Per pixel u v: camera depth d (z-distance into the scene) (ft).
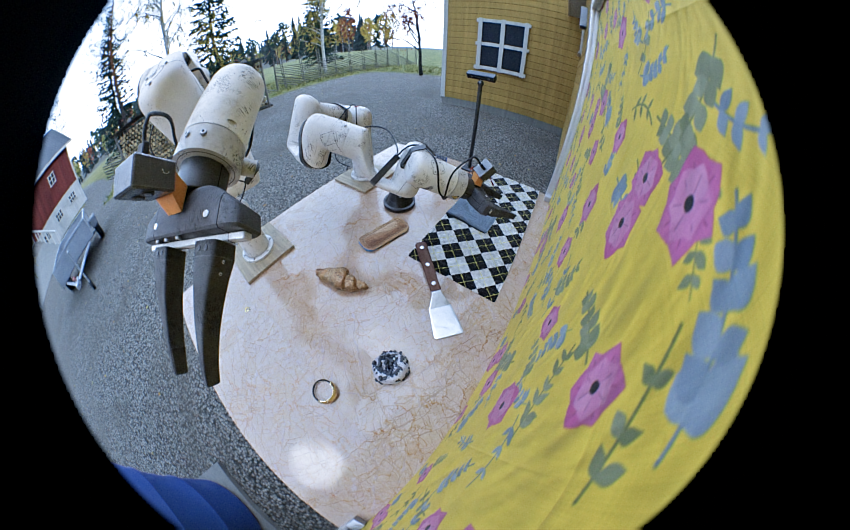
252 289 1.922
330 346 1.591
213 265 0.391
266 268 2.090
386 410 1.258
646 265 0.280
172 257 0.409
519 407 0.524
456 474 0.499
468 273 2.080
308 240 2.411
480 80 2.514
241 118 0.537
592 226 0.722
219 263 0.409
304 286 1.985
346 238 2.433
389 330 1.708
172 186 0.329
